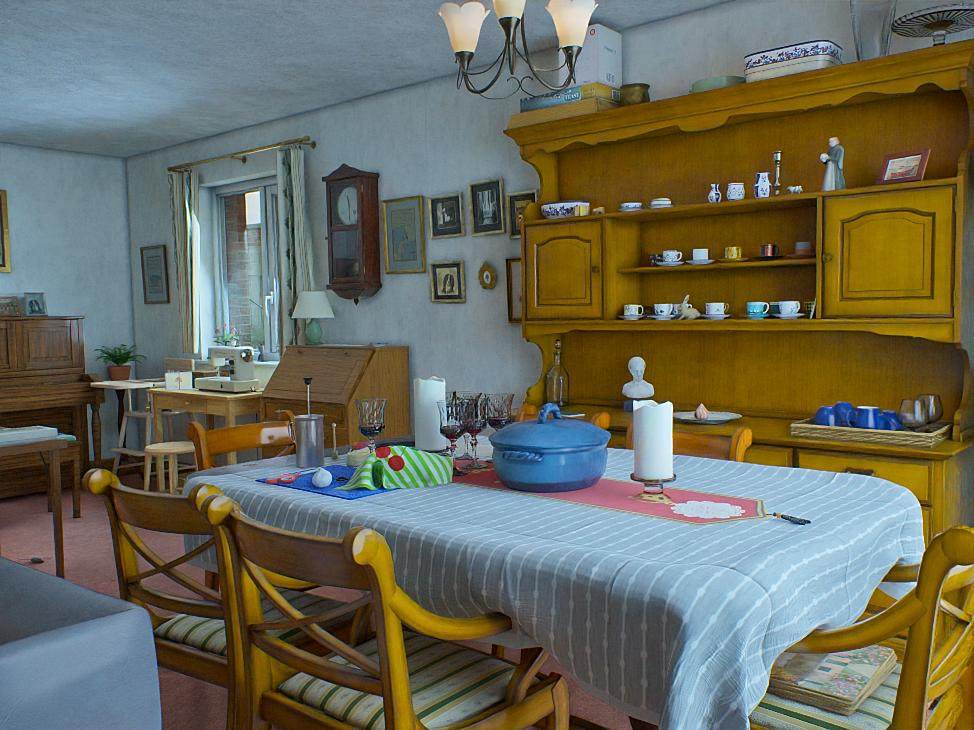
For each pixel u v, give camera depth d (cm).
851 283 288.9
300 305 489.6
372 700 166.9
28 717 130.9
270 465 256.4
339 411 439.5
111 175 648.7
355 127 486.2
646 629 141.8
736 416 327.6
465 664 182.4
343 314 503.1
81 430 602.6
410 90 456.4
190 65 414.2
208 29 362.3
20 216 601.7
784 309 307.5
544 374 391.4
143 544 200.6
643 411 197.1
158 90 459.5
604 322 352.8
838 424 284.8
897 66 273.4
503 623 163.3
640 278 370.5
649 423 196.6
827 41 289.2
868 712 158.7
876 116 305.5
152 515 189.9
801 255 308.3
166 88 455.6
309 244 519.5
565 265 363.8
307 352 480.1
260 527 158.3
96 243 641.7
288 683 179.0
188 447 504.5
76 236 630.6
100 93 464.3
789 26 325.5
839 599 159.7
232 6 335.7
